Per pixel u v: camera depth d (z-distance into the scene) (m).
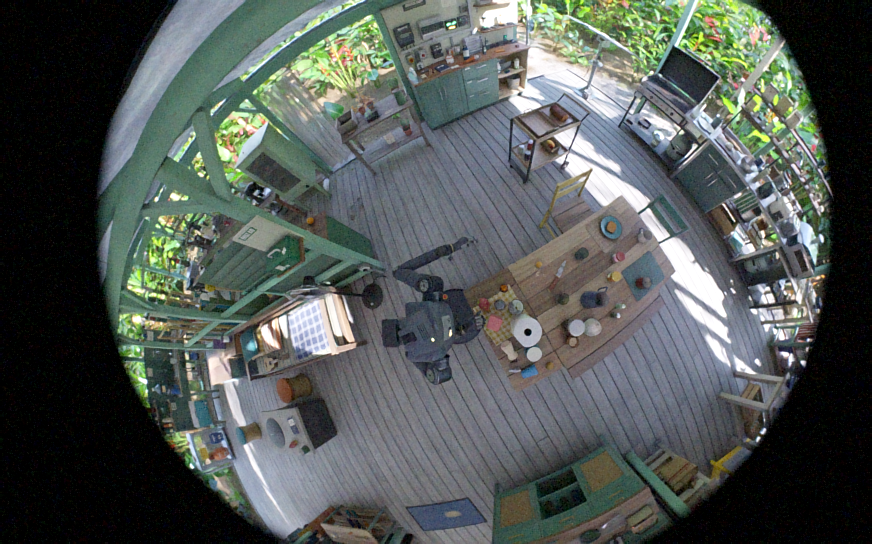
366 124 2.184
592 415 1.303
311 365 1.898
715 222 1.586
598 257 1.259
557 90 3.055
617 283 1.163
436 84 2.319
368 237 2.474
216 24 0.228
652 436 1.000
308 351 1.593
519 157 2.157
